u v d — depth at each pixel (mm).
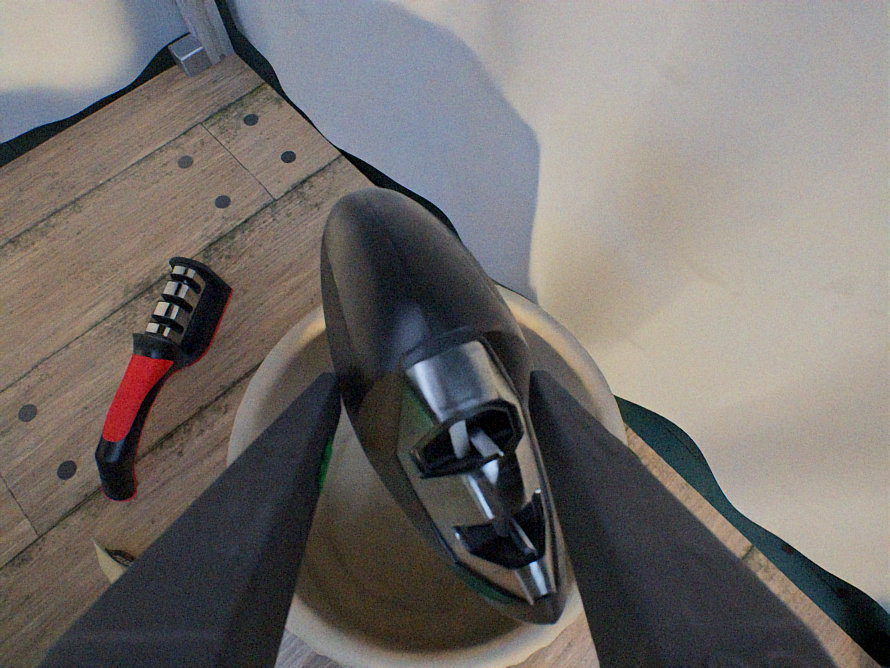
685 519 81
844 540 406
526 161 385
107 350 523
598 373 279
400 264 122
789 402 373
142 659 59
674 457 925
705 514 481
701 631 62
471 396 116
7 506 471
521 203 427
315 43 489
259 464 95
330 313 134
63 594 448
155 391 472
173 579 70
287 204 585
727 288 316
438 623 412
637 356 435
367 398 124
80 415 500
